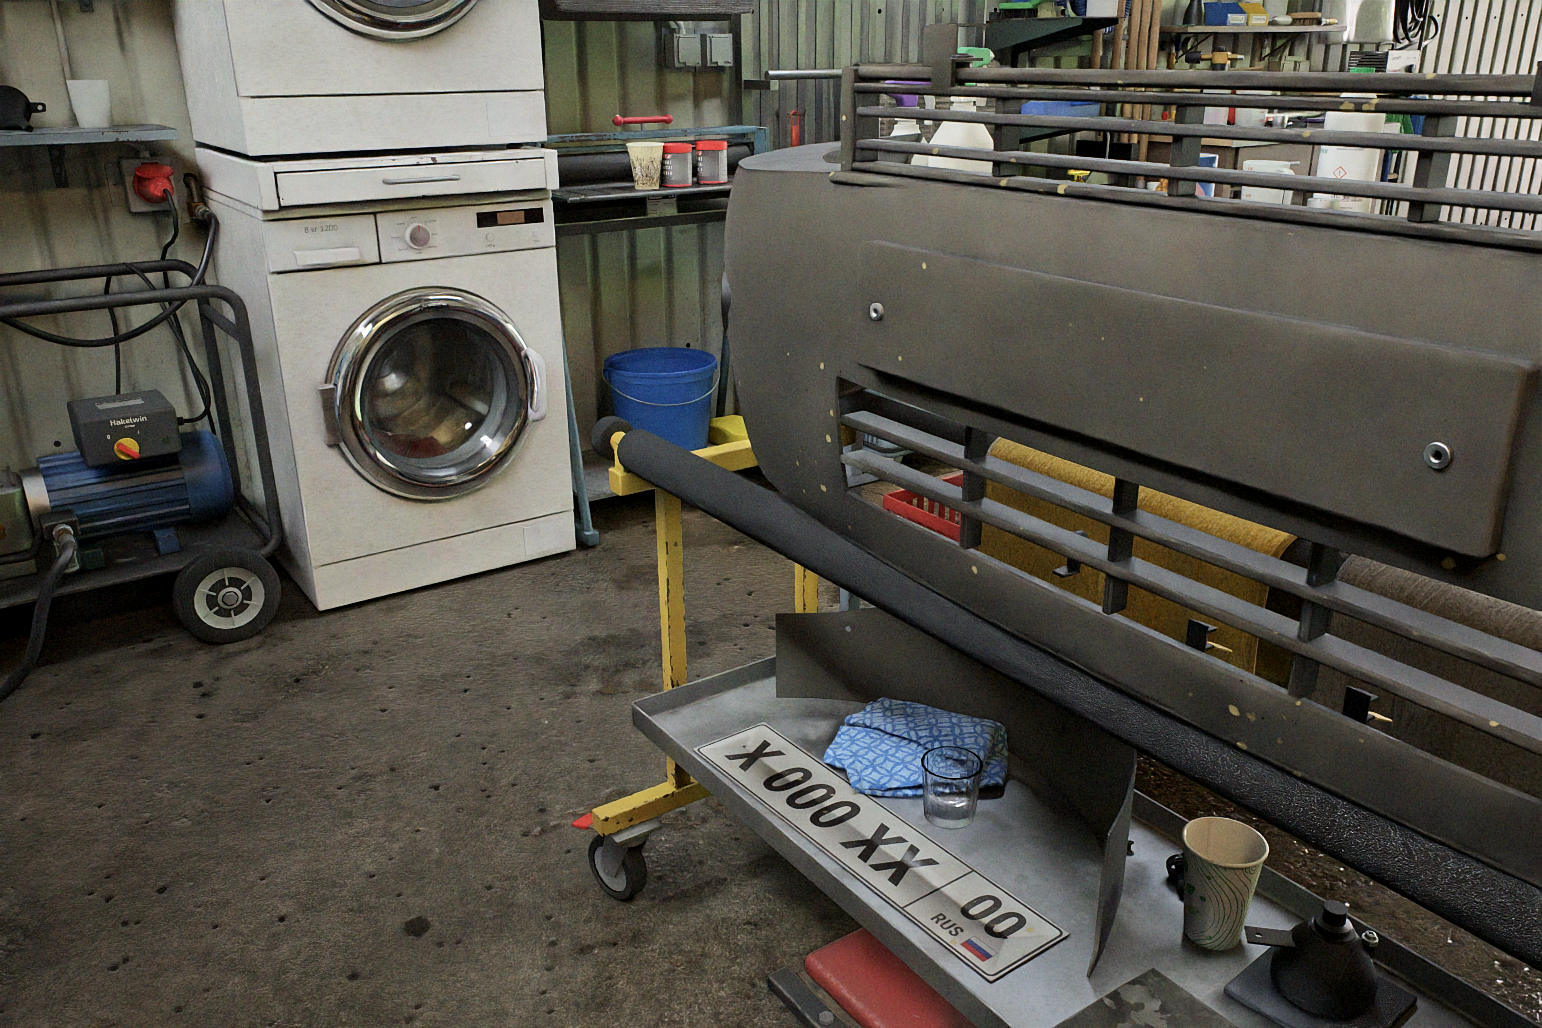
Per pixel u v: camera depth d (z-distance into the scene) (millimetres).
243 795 2010
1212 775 835
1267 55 4616
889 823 1412
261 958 1651
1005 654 984
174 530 2567
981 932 1239
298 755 2123
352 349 2461
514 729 2198
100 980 1616
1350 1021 1117
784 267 1112
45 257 2624
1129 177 3909
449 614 2646
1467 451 616
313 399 2486
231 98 2307
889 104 3435
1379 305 657
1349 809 761
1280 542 1145
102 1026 1540
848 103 1032
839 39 3483
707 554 2948
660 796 1708
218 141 2472
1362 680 718
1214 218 754
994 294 864
